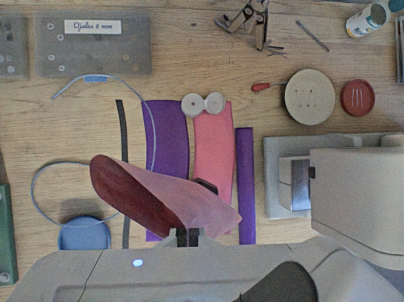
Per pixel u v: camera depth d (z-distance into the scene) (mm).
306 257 67
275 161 489
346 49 535
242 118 501
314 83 521
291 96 514
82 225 441
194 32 479
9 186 430
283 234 526
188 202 281
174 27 472
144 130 470
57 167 446
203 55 483
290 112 499
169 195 269
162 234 284
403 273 1504
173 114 477
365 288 55
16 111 431
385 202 244
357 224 277
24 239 440
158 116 472
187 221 243
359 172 271
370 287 56
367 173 260
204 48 483
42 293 132
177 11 472
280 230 524
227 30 475
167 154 478
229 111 495
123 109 461
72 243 452
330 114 513
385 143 508
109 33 424
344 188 296
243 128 491
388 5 433
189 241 214
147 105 466
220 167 497
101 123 456
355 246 281
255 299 69
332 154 315
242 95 499
